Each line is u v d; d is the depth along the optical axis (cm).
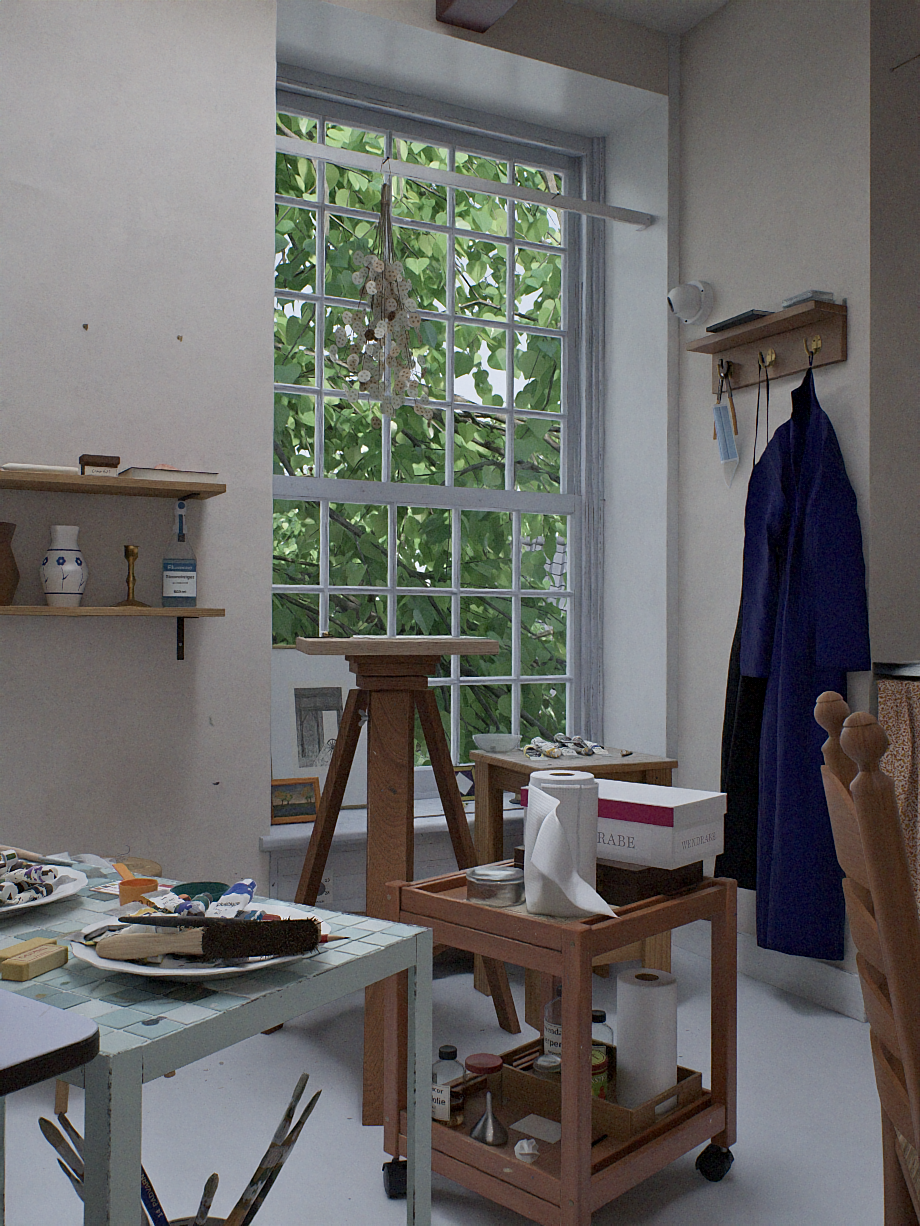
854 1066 258.6
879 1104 238.3
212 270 289.3
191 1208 194.6
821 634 284.0
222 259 290.6
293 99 346.5
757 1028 282.5
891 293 293.0
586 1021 173.0
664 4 340.6
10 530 256.2
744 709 309.3
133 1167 84.2
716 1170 204.1
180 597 273.2
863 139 291.7
